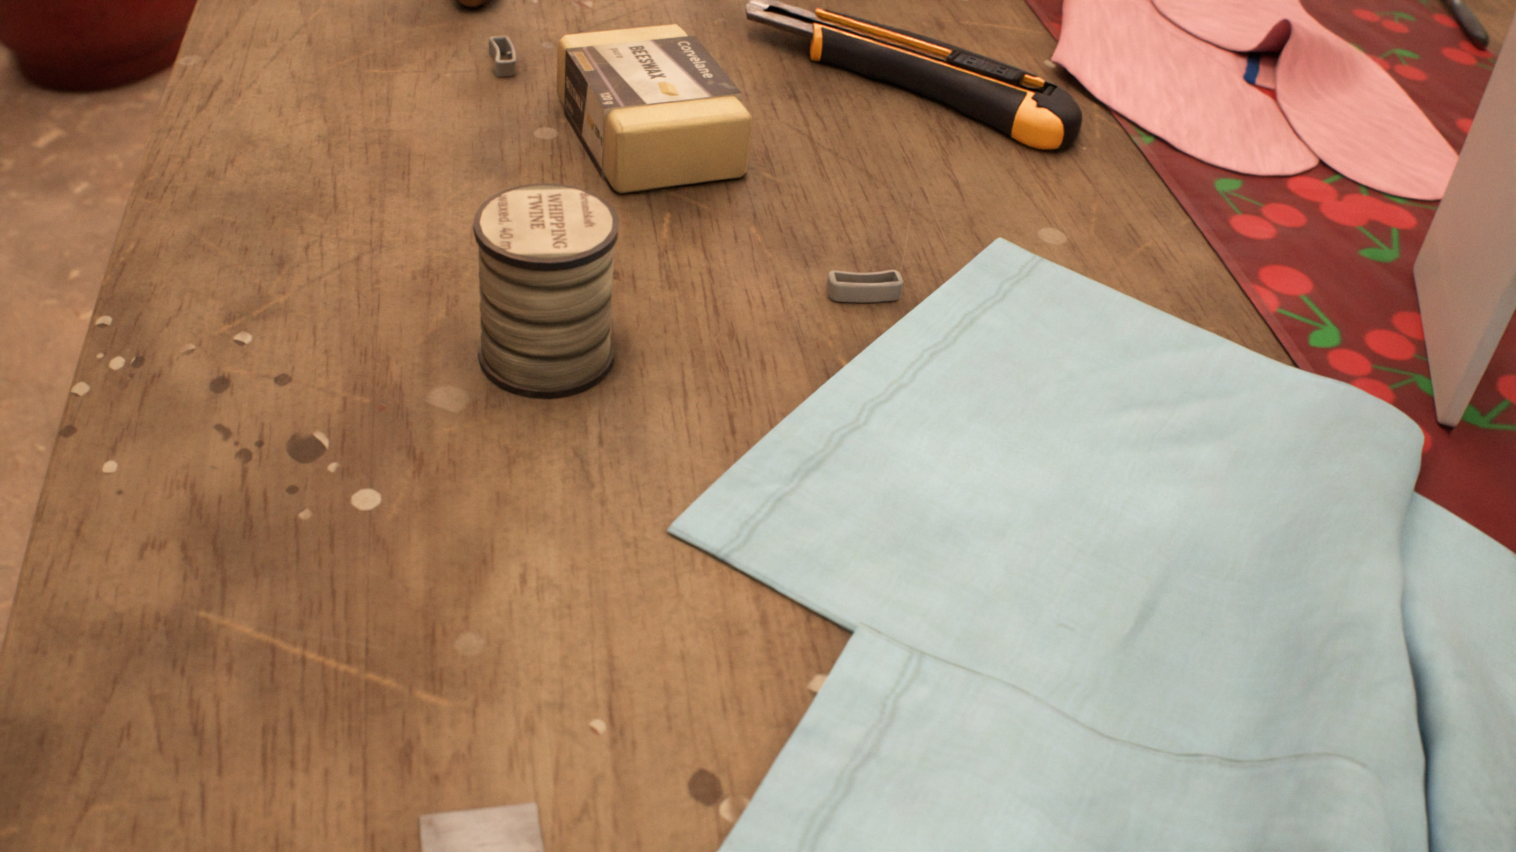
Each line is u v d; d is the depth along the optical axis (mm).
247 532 378
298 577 368
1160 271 521
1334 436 429
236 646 348
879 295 485
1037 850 314
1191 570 397
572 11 647
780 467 415
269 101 561
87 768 314
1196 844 316
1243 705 354
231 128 542
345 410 420
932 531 400
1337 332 500
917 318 479
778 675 358
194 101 557
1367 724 318
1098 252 527
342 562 373
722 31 643
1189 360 475
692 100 526
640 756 335
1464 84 698
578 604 371
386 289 469
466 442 414
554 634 362
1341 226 561
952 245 520
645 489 406
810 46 631
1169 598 388
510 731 337
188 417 411
